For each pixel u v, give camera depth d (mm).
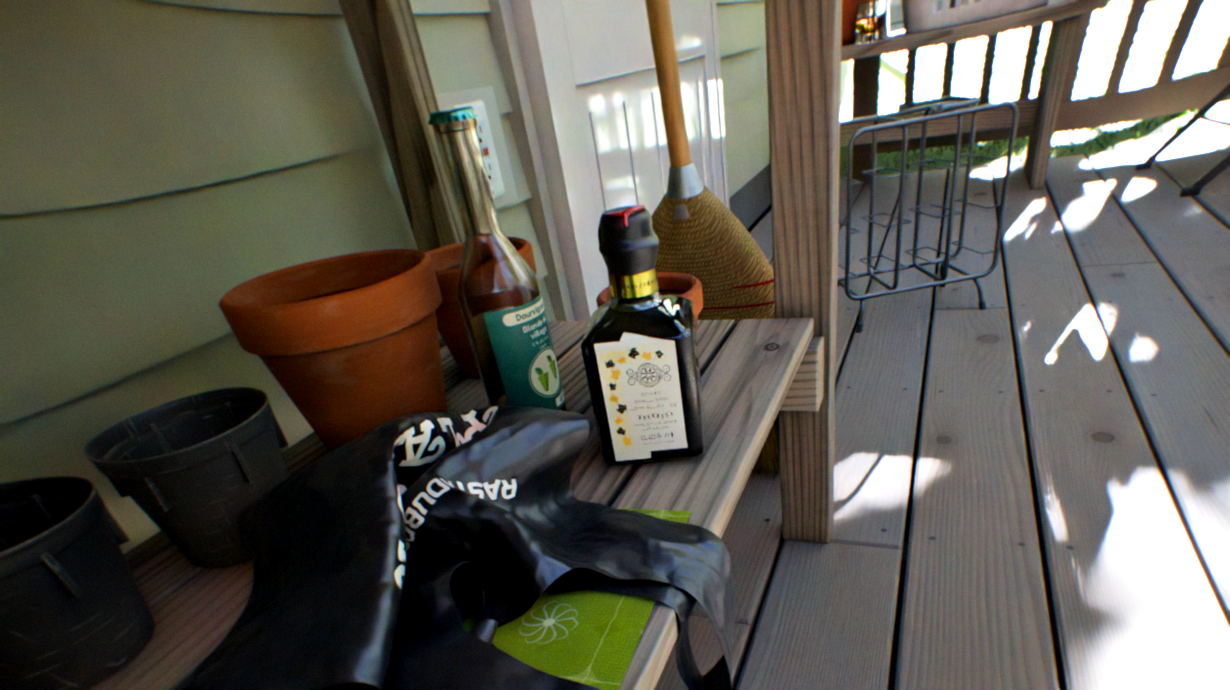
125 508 568
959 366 1217
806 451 790
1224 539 767
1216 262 1441
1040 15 1953
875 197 2414
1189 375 1076
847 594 773
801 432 779
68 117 530
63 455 533
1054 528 820
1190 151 2232
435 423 419
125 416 569
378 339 492
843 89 3939
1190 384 1053
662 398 461
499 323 504
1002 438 1001
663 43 699
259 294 542
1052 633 719
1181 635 666
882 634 716
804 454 793
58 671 361
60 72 530
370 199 785
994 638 692
